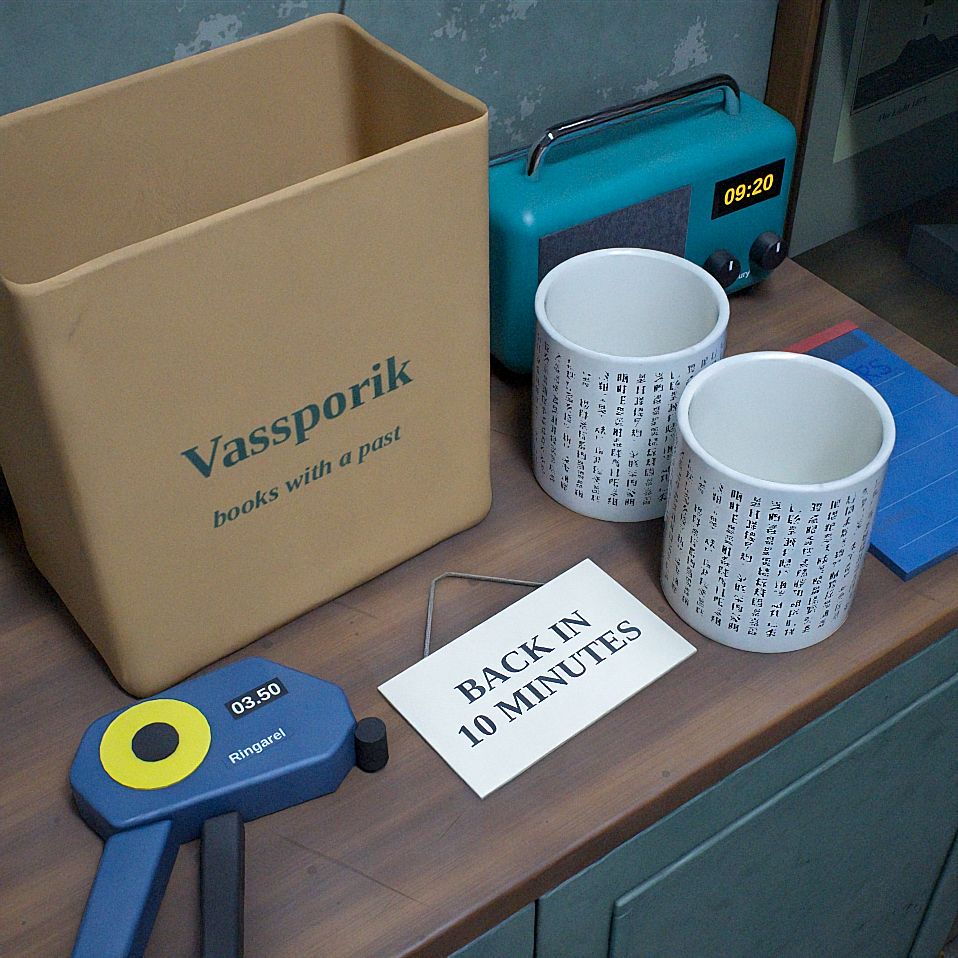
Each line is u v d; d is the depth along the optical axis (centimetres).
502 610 87.8
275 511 80.6
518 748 79.6
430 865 74.4
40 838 75.8
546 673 83.6
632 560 90.9
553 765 79.1
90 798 73.5
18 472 82.5
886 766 97.6
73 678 84.0
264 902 72.9
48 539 83.8
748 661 84.6
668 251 102.1
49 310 63.5
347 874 74.0
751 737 80.7
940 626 88.1
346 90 86.0
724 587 82.2
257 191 86.8
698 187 100.1
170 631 80.7
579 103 105.6
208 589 80.8
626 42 104.9
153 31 82.1
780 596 81.4
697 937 94.7
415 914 72.3
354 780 78.4
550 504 94.9
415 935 71.4
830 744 88.8
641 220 98.6
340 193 70.5
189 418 72.6
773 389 86.0
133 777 74.2
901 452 97.2
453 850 75.1
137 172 80.8
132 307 66.5
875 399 81.3
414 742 80.3
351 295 74.8
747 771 83.3
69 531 77.0
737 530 78.8
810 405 86.0
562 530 93.0
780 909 101.7
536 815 76.6
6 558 91.5
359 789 78.0
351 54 83.9
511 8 96.7
